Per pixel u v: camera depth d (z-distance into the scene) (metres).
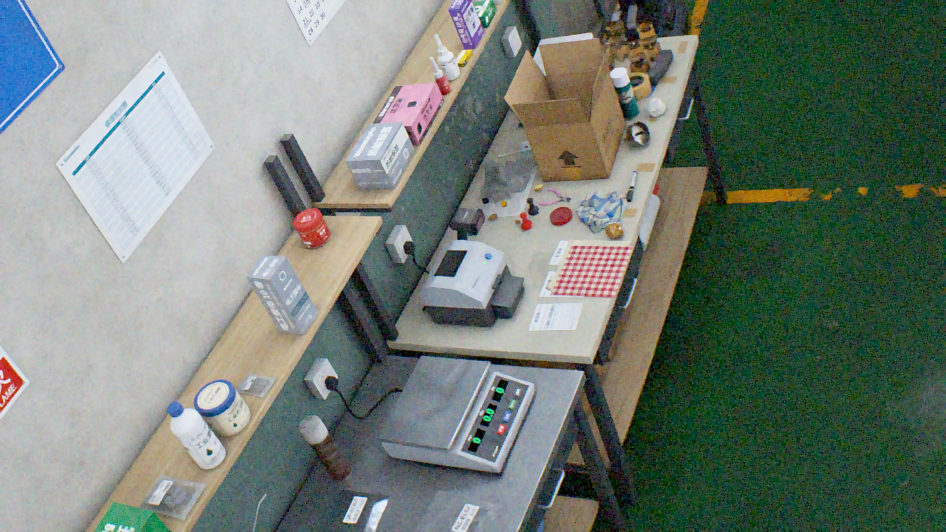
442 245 3.385
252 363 2.422
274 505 2.704
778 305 3.443
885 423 2.805
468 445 2.541
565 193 3.302
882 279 3.265
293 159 2.801
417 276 3.309
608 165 3.256
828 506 2.692
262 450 2.680
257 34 2.761
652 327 3.432
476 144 3.659
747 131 4.289
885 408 2.849
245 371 2.409
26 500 2.084
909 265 3.241
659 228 3.815
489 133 3.741
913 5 4.352
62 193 2.227
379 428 2.839
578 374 2.656
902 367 2.931
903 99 3.913
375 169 2.733
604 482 2.857
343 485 2.719
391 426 2.672
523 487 2.435
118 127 2.360
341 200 2.818
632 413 3.183
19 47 2.156
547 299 2.949
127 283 2.355
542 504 2.495
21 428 2.093
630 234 2.997
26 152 2.159
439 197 3.439
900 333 3.041
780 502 2.801
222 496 2.550
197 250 2.538
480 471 2.544
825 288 3.383
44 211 2.186
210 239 2.576
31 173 2.166
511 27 3.887
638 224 3.026
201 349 2.527
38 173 2.180
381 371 3.029
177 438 2.146
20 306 2.119
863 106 4.017
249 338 2.506
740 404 3.190
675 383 3.412
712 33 5.006
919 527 2.450
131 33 2.412
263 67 2.772
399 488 2.622
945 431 2.648
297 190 2.853
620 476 3.011
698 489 3.006
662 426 3.290
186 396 2.427
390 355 3.070
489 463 2.492
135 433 2.340
